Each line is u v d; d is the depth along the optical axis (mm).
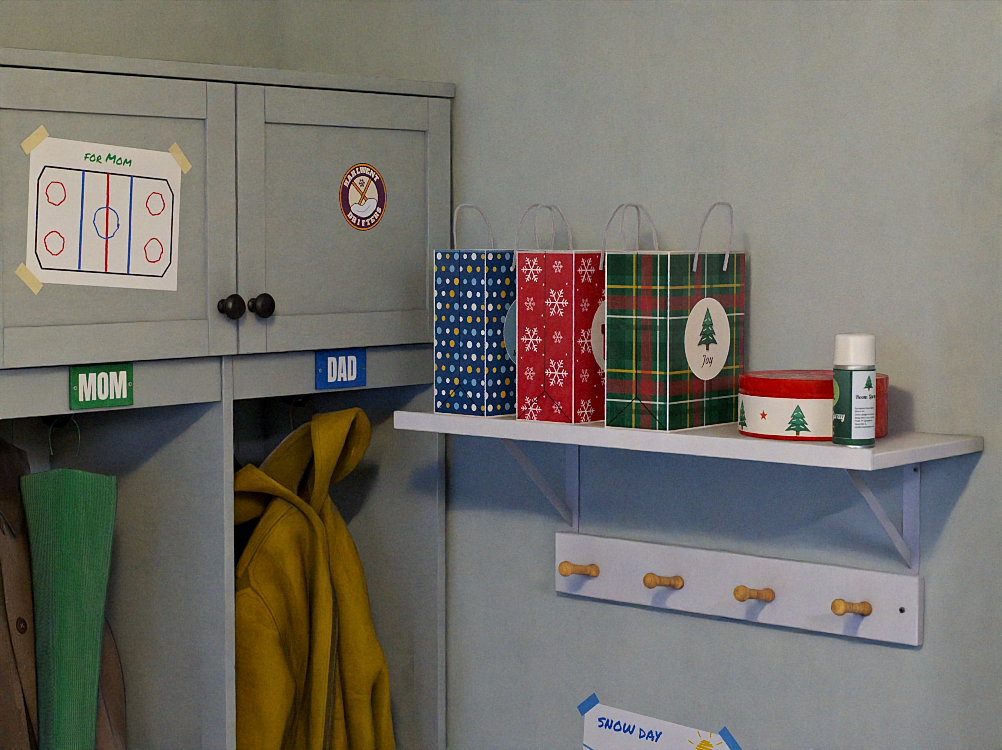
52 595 2660
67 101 2536
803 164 2714
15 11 2973
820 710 2743
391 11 3190
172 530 2867
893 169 2627
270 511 2959
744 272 2732
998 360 2545
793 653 2766
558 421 2723
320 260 2888
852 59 2657
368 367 2996
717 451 2493
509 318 2830
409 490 3159
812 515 2735
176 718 2884
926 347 2609
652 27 2864
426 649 3154
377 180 2965
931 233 2596
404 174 3009
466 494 3141
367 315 2956
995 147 2532
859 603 2651
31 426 3016
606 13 2915
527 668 3079
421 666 3163
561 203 2988
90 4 3075
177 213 2684
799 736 2767
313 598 2961
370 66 3226
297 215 2850
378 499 3204
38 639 2697
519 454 2902
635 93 2889
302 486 3031
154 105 2641
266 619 2955
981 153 2545
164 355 2673
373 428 3203
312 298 2879
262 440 3368
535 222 2801
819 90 2692
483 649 3135
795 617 2739
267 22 3347
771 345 2763
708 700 2863
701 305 2654
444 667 3151
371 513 3216
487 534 3117
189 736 2867
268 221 2809
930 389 2609
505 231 3061
